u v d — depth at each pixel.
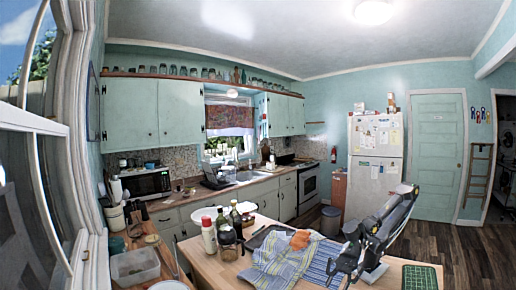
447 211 1.641
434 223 1.769
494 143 0.954
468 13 0.499
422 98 1.904
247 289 0.585
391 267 0.542
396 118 1.687
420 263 0.486
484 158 1.104
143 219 1.101
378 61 2.216
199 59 2.235
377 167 1.916
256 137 3.047
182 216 1.584
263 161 3.214
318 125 3.388
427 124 1.902
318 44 1.912
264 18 1.399
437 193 1.804
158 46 1.603
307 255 0.736
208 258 0.791
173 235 1.511
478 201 1.205
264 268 0.658
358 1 1.009
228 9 1.231
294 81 3.658
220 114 2.432
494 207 1.192
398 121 1.672
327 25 1.465
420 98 1.930
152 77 1.596
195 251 0.846
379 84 2.406
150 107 1.618
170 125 1.778
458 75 1.361
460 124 1.468
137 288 0.494
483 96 1.076
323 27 1.512
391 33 1.368
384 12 0.951
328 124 3.225
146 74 1.542
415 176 2.099
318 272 0.639
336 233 2.195
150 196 1.538
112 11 0.881
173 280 0.560
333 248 0.790
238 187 2.034
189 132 1.934
